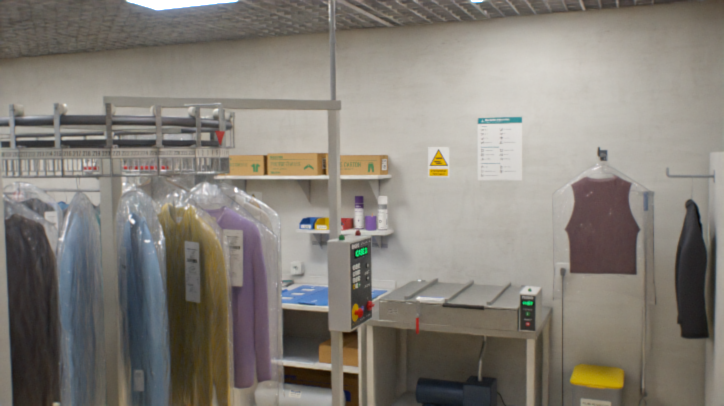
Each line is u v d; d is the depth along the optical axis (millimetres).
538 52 4557
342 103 5093
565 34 4488
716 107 4194
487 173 4729
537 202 4621
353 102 5060
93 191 5544
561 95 4521
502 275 4738
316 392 4653
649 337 4416
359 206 4988
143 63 5724
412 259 4969
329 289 2937
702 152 4238
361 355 4429
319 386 4954
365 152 5050
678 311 4105
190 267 2352
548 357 4586
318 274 5253
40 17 4485
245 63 5370
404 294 4412
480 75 4707
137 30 4991
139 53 5732
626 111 4382
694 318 3730
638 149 4370
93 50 5906
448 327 4136
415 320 4210
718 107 4190
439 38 4795
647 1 4256
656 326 4397
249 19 4687
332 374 3080
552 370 4654
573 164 4521
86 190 5565
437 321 4159
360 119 5048
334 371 3076
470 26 4711
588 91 4458
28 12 4359
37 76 6153
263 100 2888
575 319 4578
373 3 4276
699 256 3696
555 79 4529
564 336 4611
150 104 2730
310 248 5264
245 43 5359
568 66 4494
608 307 4496
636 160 4379
